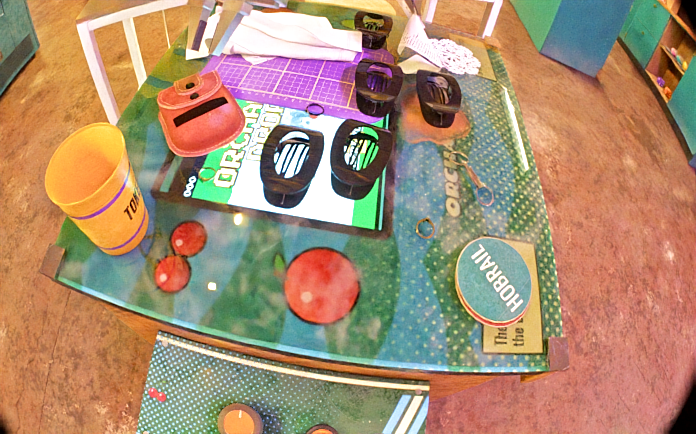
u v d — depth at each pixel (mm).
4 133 1269
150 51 1634
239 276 339
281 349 306
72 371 796
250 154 487
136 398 803
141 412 338
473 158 452
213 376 379
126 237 311
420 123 466
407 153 444
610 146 1613
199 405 357
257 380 384
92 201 247
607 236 1262
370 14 586
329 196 464
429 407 885
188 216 368
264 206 447
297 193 382
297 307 329
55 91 1449
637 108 1970
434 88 512
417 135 463
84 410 740
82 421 718
